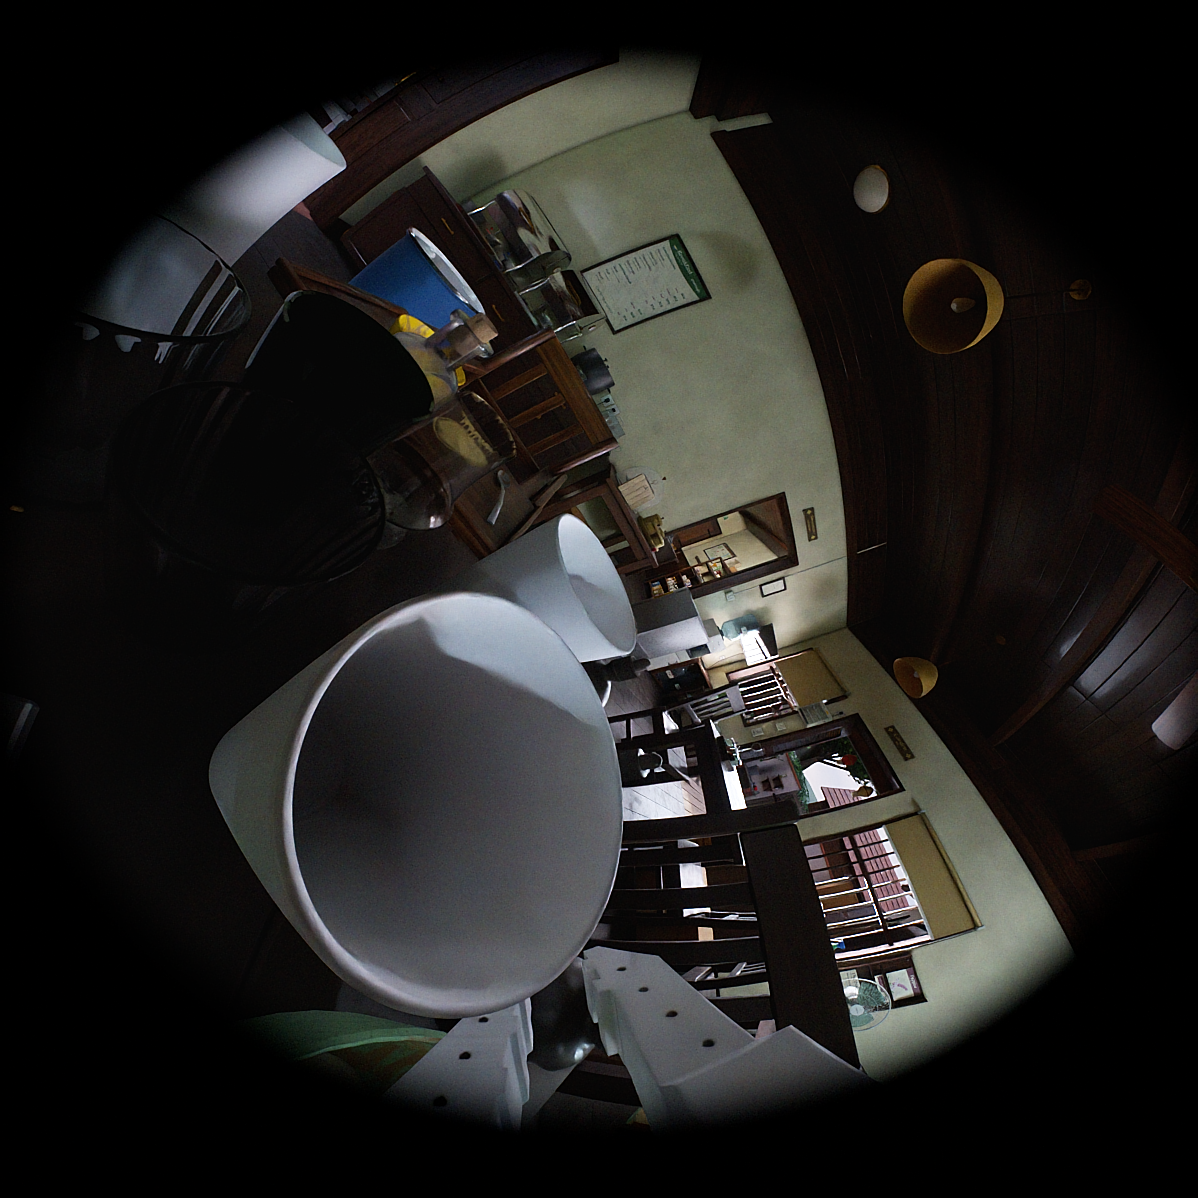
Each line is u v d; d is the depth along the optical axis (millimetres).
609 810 69
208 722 69
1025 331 640
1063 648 1067
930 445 1674
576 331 1712
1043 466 923
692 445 2351
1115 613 674
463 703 93
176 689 63
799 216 1120
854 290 1397
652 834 378
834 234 1145
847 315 1553
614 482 1892
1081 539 841
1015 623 1437
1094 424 574
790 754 8404
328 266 902
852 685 2935
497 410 643
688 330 1783
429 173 716
